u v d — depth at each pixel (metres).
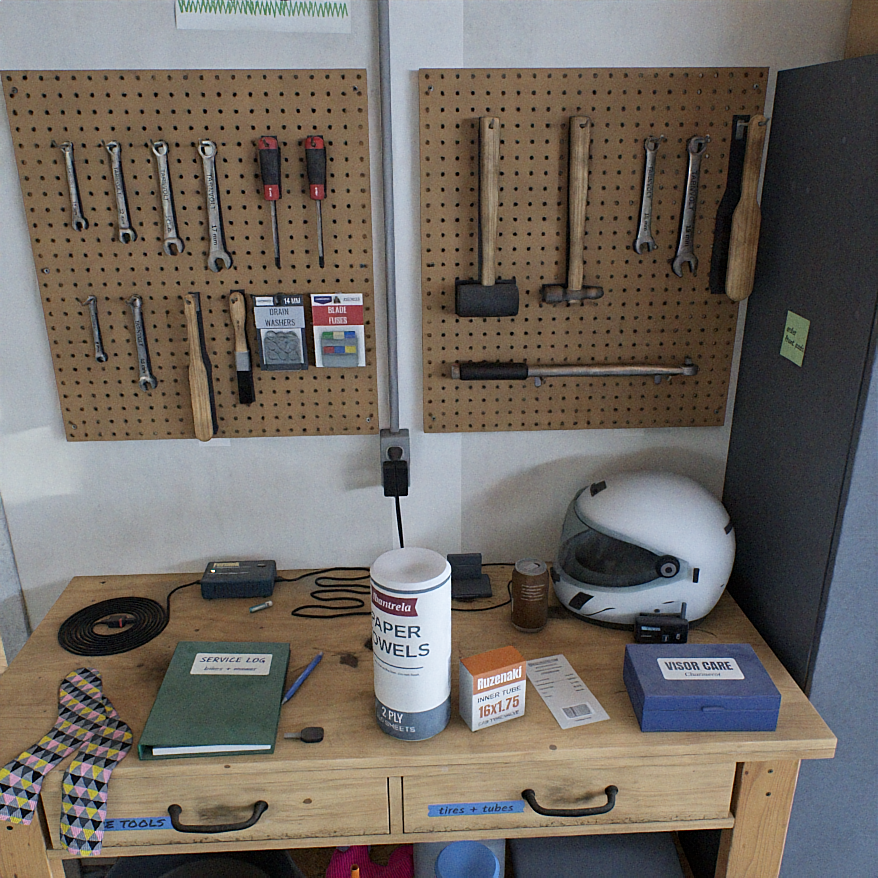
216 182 1.357
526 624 1.420
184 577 1.625
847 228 1.163
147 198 1.361
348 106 1.326
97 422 1.502
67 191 1.351
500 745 1.169
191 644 1.361
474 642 1.408
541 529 1.649
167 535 1.612
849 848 1.435
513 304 1.392
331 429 1.550
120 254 1.391
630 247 1.430
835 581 1.235
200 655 1.334
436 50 1.325
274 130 1.333
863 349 1.131
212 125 1.326
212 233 1.373
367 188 1.373
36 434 1.524
